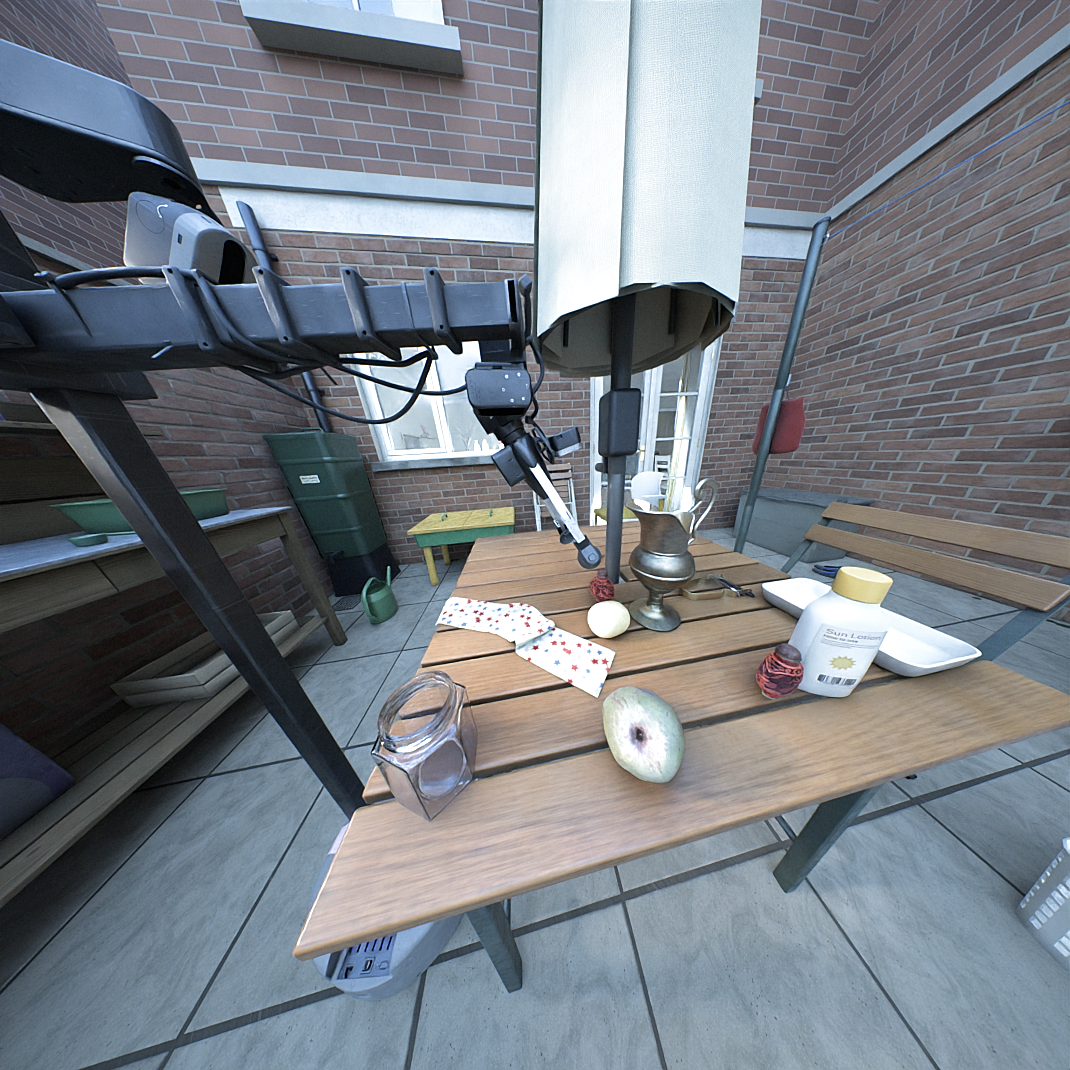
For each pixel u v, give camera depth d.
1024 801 0.637
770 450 1.293
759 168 1.739
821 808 0.438
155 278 0.255
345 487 1.632
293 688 0.435
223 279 0.293
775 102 1.632
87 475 0.844
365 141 1.410
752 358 2.201
